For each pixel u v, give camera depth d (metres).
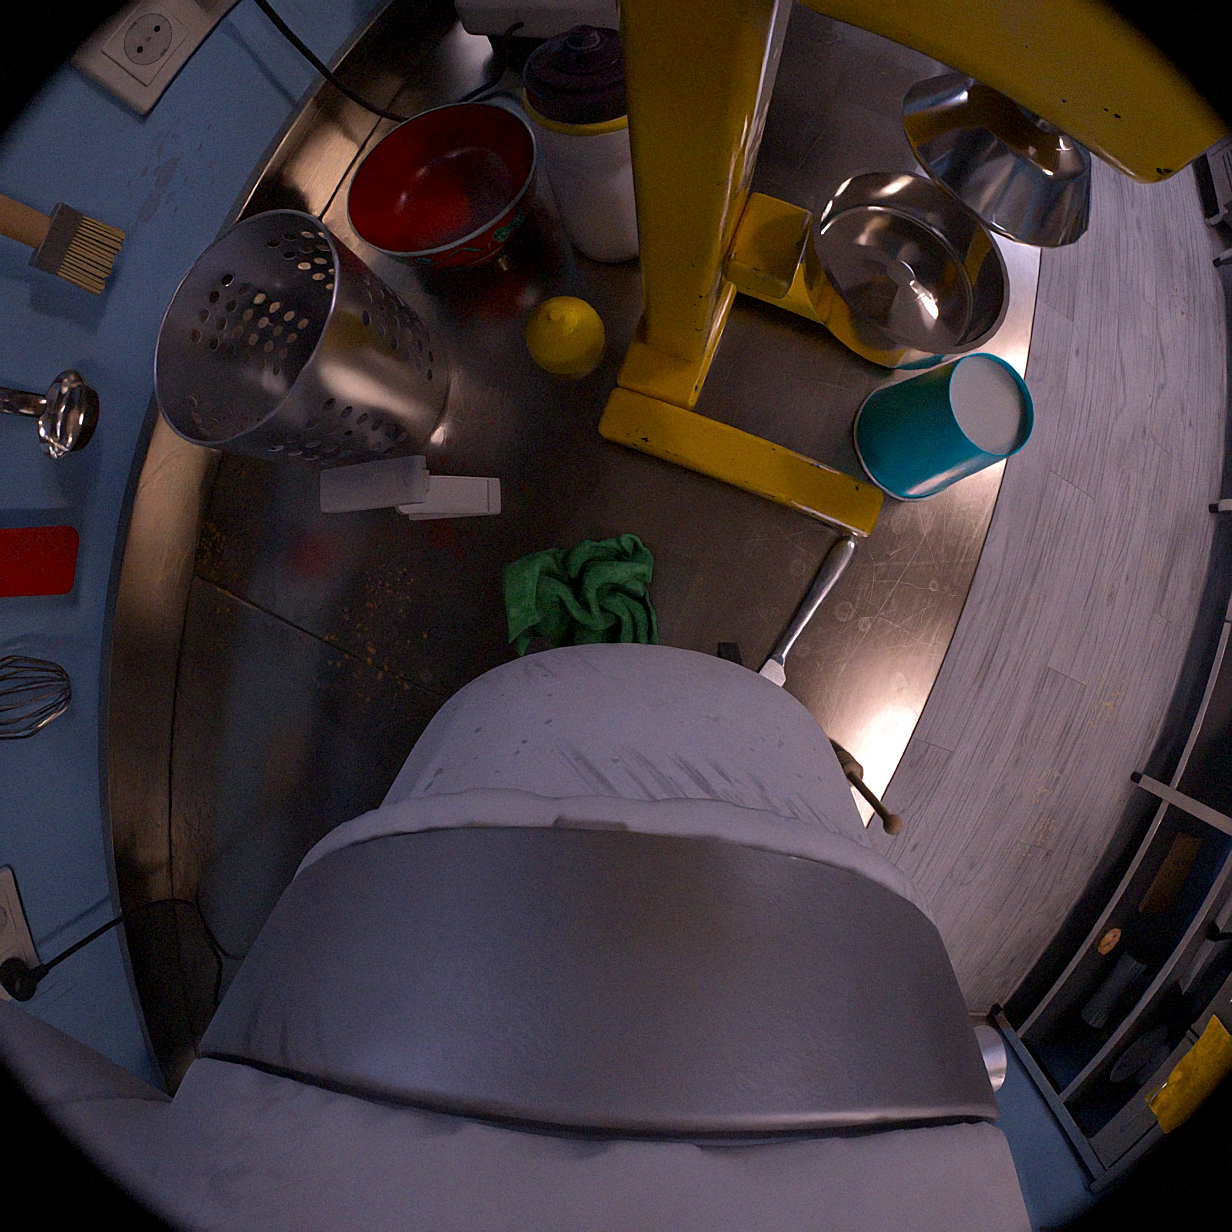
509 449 0.377
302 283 0.306
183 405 0.255
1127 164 0.055
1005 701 1.201
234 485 0.397
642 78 0.105
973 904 1.249
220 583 0.405
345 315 0.230
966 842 1.237
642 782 0.056
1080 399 1.115
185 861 0.439
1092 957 1.033
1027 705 1.196
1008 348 0.341
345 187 0.369
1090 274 1.069
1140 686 1.159
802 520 0.366
